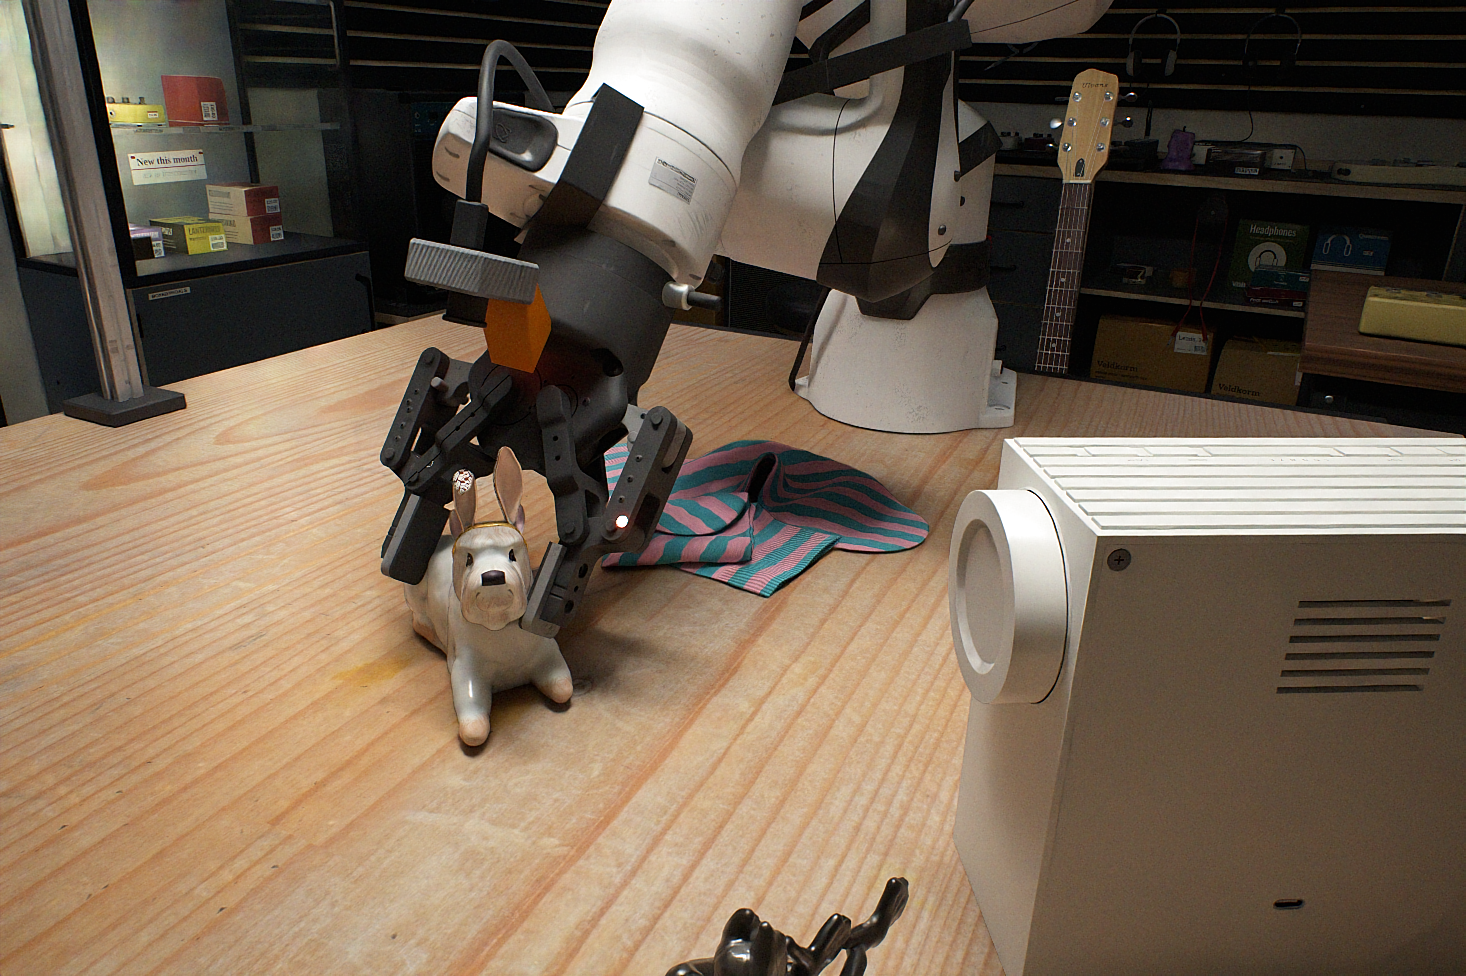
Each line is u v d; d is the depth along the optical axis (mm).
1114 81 1547
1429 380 1092
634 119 429
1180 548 245
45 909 320
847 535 596
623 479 416
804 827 365
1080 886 281
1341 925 294
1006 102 3658
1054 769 267
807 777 391
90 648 464
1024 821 289
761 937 224
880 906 275
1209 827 277
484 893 331
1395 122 3149
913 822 368
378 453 711
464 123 414
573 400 437
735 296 3989
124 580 526
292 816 363
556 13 3589
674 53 442
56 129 701
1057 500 265
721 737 413
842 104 518
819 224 511
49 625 482
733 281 3972
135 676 444
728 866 345
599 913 325
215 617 493
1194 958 294
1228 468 283
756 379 912
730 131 457
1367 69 3127
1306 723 266
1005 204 3169
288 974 300
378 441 734
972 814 337
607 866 344
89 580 525
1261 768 271
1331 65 3178
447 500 469
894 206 494
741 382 902
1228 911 289
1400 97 3109
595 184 422
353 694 435
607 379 434
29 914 318
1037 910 283
